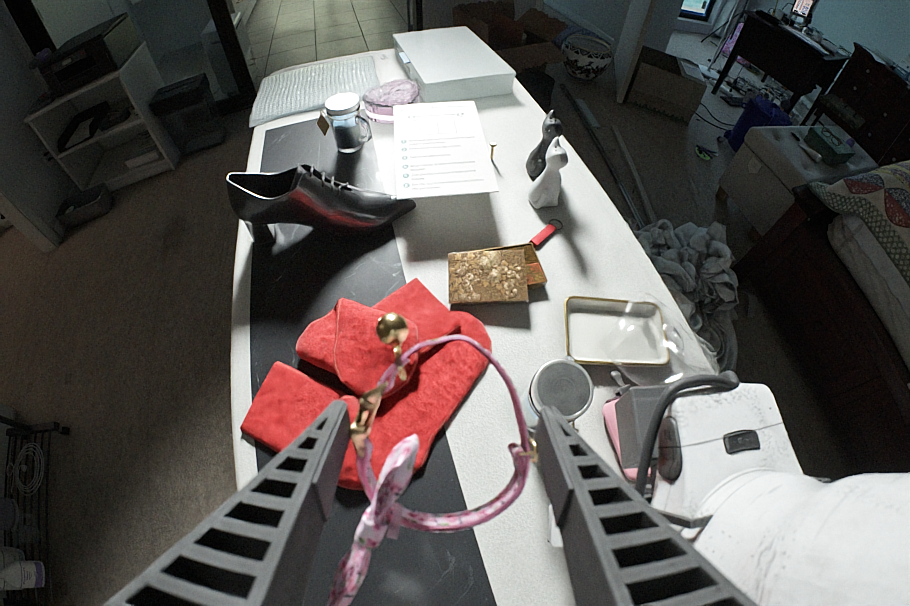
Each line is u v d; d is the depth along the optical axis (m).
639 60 1.890
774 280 1.165
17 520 0.616
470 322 0.437
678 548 0.061
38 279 1.299
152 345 1.159
